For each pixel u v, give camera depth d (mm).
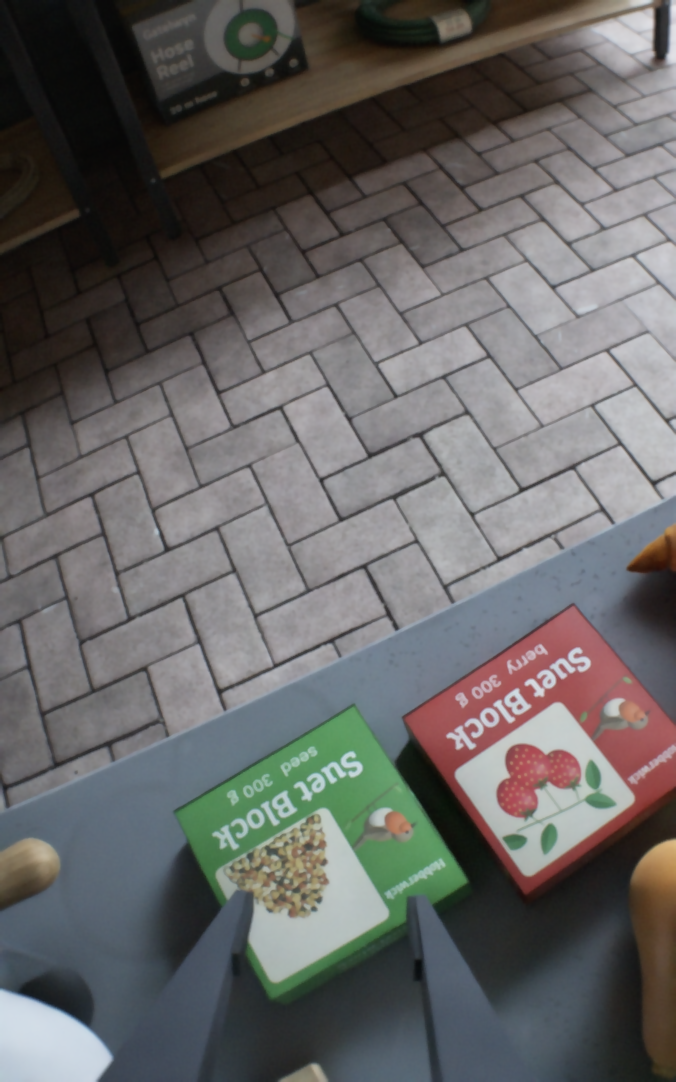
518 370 1772
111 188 2388
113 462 1825
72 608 1648
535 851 451
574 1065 416
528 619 563
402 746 532
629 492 1577
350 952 439
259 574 1618
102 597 1650
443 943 200
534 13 2190
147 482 1779
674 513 585
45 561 1724
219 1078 441
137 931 495
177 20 1939
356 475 1699
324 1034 447
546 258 1935
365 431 1753
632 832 479
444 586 1545
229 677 1516
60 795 550
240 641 1550
